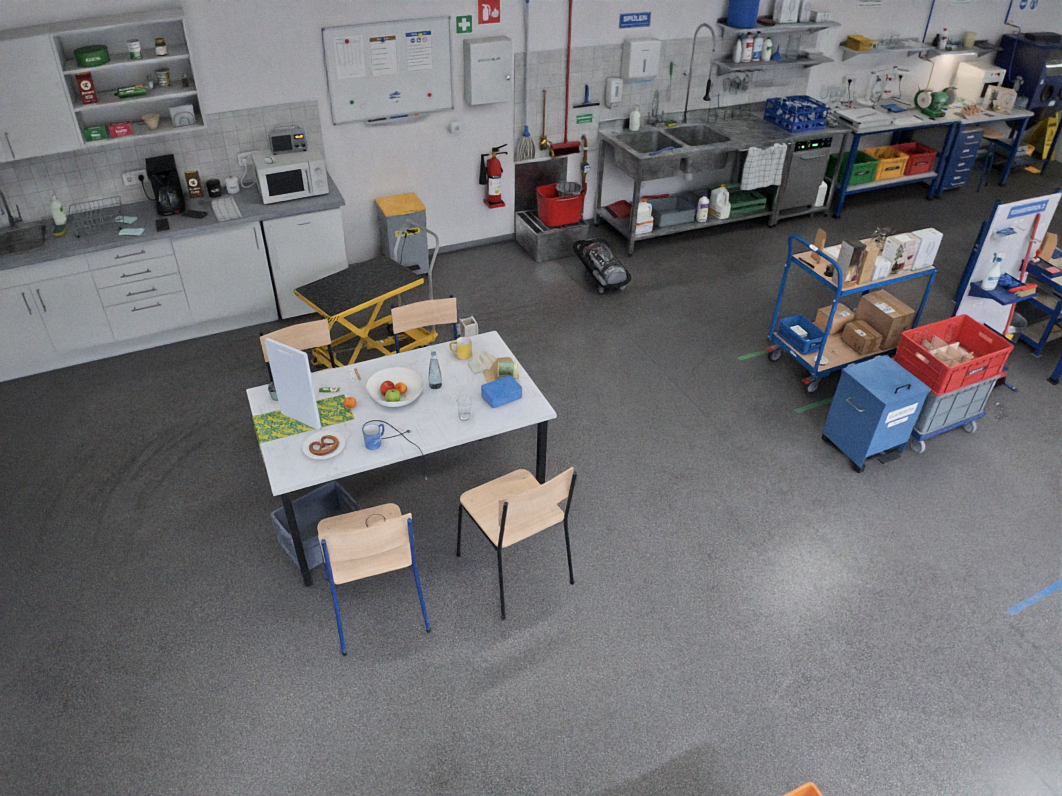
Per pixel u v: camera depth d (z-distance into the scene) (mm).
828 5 6819
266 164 5209
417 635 3690
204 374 5272
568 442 4802
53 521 4181
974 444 4846
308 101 5469
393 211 5923
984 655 3614
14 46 4229
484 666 3566
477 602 3851
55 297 4943
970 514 4360
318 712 3358
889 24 7232
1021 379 5416
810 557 4106
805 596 3903
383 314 5902
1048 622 3759
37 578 3868
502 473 4577
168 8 4726
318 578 3942
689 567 4047
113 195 5265
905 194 7969
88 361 5362
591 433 4872
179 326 5445
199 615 3737
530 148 6349
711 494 4470
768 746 3265
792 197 7148
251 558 4030
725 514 4347
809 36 6929
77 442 4699
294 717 3334
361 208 6138
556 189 6598
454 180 6336
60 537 4092
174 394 5094
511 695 3451
